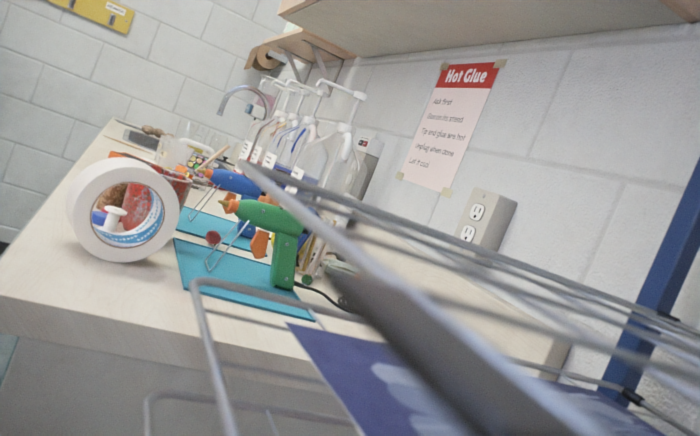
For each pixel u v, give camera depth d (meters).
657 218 0.642
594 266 0.697
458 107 1.111
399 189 1.218
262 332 0.574
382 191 1.287
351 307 0.099
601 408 0.409
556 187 0.801
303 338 0.304
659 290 0.532
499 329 0.757
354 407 0.242
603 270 0.684
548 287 0.301
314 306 0.384
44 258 0.540
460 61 1.168
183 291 0.603
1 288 0.442
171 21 2.649
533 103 0.910
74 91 2.556
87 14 2.496
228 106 2.833
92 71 2.570
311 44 1.803
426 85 1.269
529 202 0.840
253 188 0.995
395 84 1.424
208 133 2.826
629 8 0.718
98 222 0.726
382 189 1.291
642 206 0.665
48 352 0.455
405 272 1.016
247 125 2.890
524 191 0.858
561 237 0.761
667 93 0.687
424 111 1.243
